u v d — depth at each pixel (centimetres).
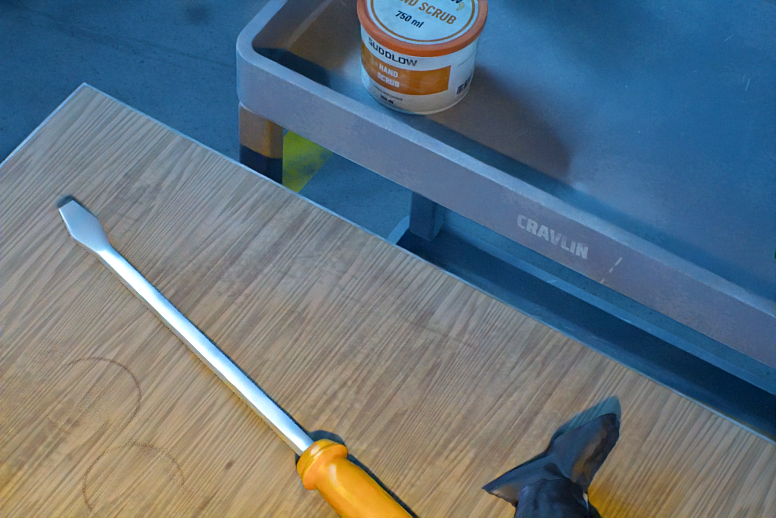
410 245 267.6
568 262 186.5
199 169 188.5
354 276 181.8
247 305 179.3
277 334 177.5
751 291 185.2
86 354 175.2
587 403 174.8
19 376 173.5
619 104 198.4
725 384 254.3
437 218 260.9
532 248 187.9
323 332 177.9
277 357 176.0
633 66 201.6
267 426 171.7
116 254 180.3
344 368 175.7
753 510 169.1
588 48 202.8
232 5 314.3
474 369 176.4
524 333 179.0
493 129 195.6
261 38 195.4
